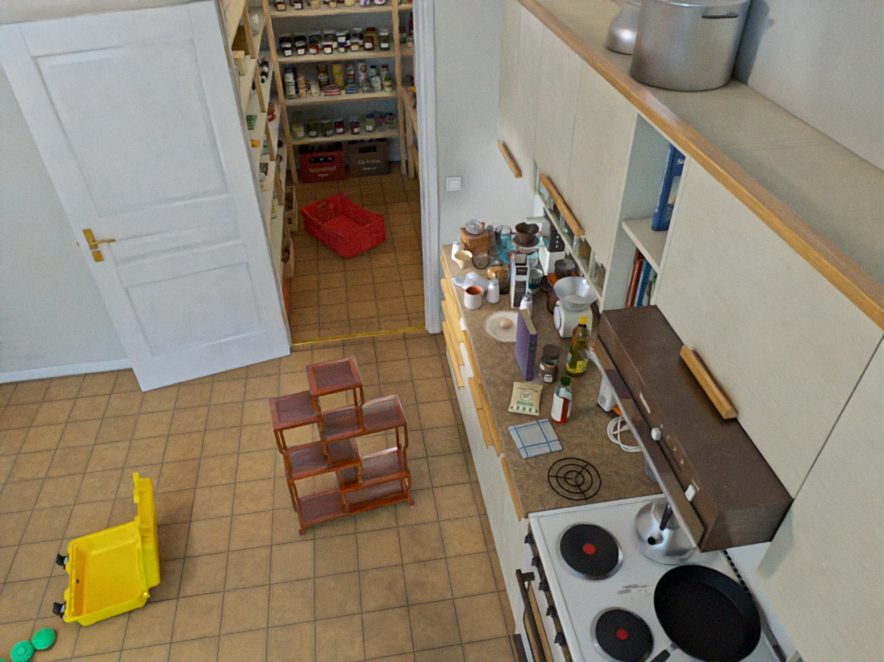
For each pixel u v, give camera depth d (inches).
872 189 47.65
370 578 113.42
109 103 112.98
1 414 146.65
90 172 118.60
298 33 214.62
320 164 230.53
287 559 116.65
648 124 63.28
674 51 62.58
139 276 133.88
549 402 97.88
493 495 109.59
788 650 66.69
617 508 83.04
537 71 91.88
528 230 120.10
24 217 130.77
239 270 141.61
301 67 221.54
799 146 53.81
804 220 44.35
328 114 233.11
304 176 232.46
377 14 214.68
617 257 73.00
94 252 127.31
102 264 129.52
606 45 76.61
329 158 230.74
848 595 40.71
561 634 72.57
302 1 200.60
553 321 113.16
